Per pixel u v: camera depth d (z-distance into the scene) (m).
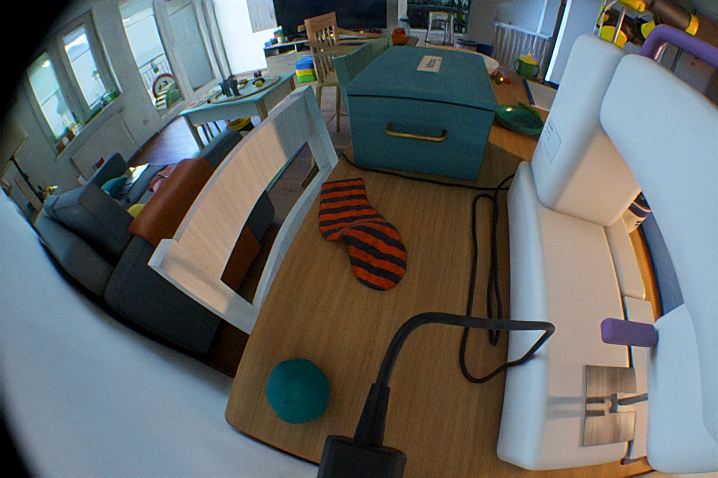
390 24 2.362
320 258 0.326
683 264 0.077
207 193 0.246
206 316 0.851
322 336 0.274
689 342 0.066
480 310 0.295
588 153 0.191
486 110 0.300
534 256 0.240
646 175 0.105
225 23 2.186
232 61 2.826
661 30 0.065
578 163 0.205
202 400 0.272
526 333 0.218
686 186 0.072
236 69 2.970
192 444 0.124
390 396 0.244
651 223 0.379
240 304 0.309
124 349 0.251
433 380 0.254
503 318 0.290
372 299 0.299
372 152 0.395
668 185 0.086
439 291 0.307
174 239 0.202
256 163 0.336
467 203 0.383
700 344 0.058
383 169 0.420
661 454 0.058
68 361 0.076
